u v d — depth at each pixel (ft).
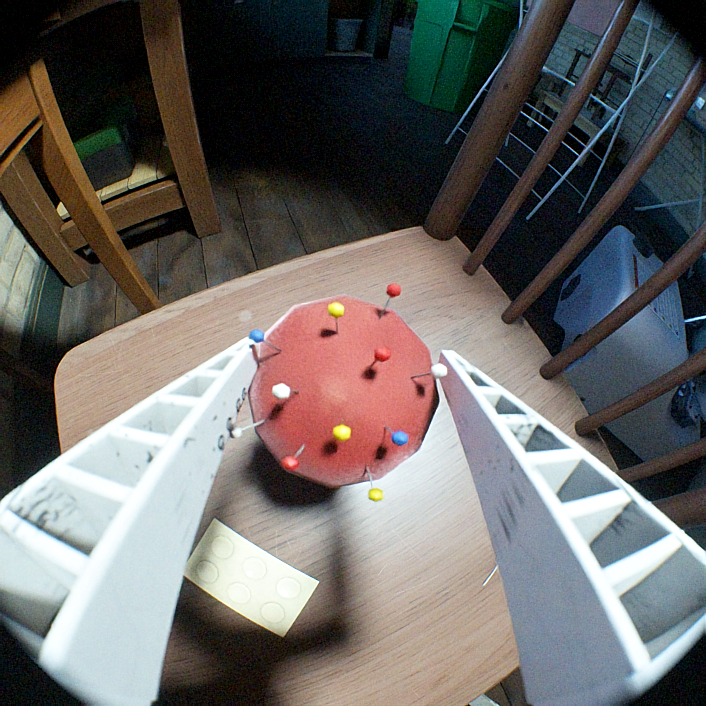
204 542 0.531
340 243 2.984
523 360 0.834
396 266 0.936
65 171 0.694
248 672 0.395
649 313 1.523
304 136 4.021
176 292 2.527
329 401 0.278
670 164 4.094
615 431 2.211
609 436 2.334
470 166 0.769
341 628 0.481
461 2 3.007
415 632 0.485
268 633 0.455
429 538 0.595
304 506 0.604
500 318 0.893
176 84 1.458
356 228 3.110
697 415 1.706
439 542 0.592
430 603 0.521
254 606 0.480
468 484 0.660
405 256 0.960
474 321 0.875
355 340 0.296
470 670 0.430
